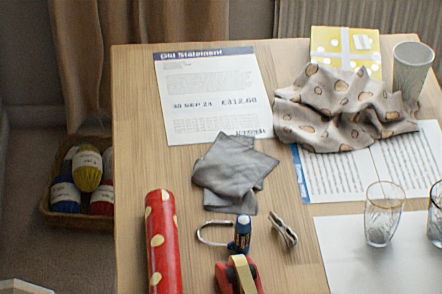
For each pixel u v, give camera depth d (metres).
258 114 1.878
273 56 2.024
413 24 2.814
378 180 1.747
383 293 1.549
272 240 1.631
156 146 1.802
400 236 1.644
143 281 1.556
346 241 1.632
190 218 1.665
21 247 2.592
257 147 1.807
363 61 1.935
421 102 1.921
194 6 2.688
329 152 1.800
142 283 1.553
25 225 2.653
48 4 2.620
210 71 1.977
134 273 1.569
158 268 1.512
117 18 2.627
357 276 1.574
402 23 2.807
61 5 2.575
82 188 2.628
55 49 2.726
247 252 1.605
